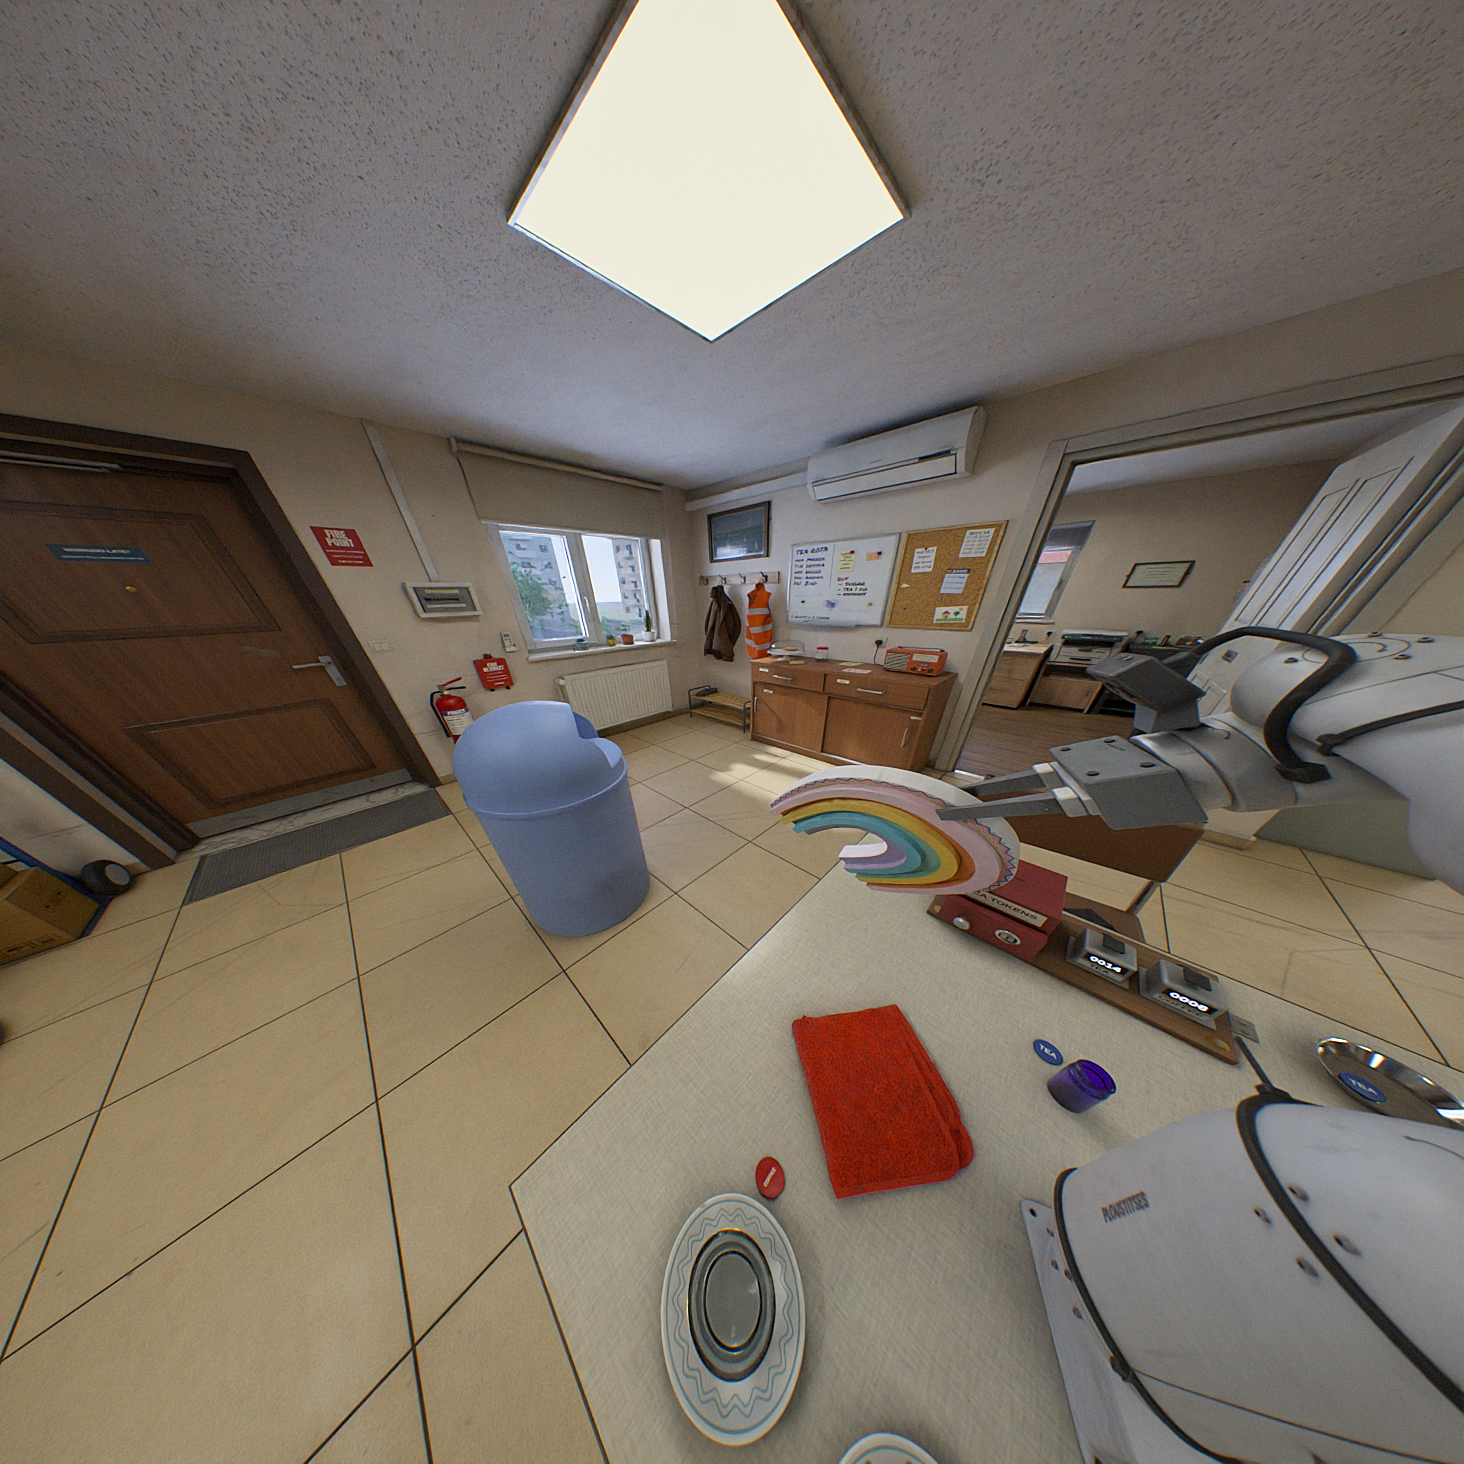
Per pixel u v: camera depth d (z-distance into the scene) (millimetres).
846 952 580
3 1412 544
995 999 509
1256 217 800
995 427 1601
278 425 1465
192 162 661
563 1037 993
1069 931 596
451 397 1447
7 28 504
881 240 835
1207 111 619
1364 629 1225
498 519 2052
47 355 1136
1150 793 225
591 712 2789
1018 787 309
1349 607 1235
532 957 1215
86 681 1479
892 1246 319
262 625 1739
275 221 766
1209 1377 132
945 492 1806
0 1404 549
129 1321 611
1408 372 1023
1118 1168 174
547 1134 814
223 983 1152
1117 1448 223
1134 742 258
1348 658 169
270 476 1495
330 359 1206
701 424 1722
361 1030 1019
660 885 1506
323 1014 1060
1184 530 2889
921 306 1032
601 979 1141
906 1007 502
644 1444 247
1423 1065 431
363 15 499
